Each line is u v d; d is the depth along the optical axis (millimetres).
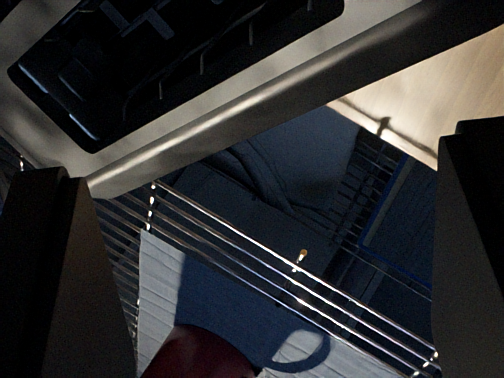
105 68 322
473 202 84
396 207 897
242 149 952
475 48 420
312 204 977
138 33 331
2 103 319
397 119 486
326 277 1332
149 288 691
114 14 308
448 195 93
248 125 266
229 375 696
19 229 86
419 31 199
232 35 290
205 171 1774
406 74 455
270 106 249
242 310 639
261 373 719
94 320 94
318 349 630
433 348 551
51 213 89
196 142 283
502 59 417
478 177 87
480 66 427
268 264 569
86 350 89
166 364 691
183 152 294
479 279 82
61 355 80
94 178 331
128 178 328
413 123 482
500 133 90
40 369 73
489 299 79
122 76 326
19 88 304
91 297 94
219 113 258
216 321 679
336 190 931
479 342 85
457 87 445
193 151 293
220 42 297
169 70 285
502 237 79
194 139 279
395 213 906
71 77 314
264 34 247
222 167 1015
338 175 904
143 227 1708
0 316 77
